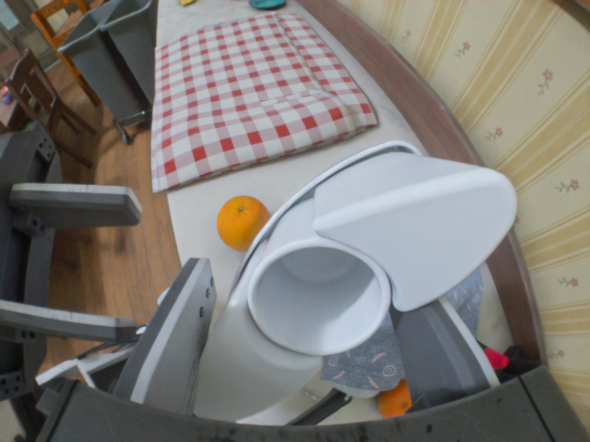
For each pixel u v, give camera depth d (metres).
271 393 0.074
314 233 0.074
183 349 0.061
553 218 0.240
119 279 1.227
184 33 0.605
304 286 0.122
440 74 0.371
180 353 0.058
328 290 0.119
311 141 0.416
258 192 0.409
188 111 0.456
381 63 0.453
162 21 0.657
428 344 0.060
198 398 0.069
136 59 1.034
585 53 0.118
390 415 0.251
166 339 0.052
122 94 1.215
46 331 0.055
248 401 0.072
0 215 0.058
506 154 0.302
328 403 0.241
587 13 0.095
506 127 0.283
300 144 0.415
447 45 0.319
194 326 0.071
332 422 0.285
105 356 0.442
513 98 0.248
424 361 0.060
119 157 1.518
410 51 0.413
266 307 0.088
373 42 0.441
